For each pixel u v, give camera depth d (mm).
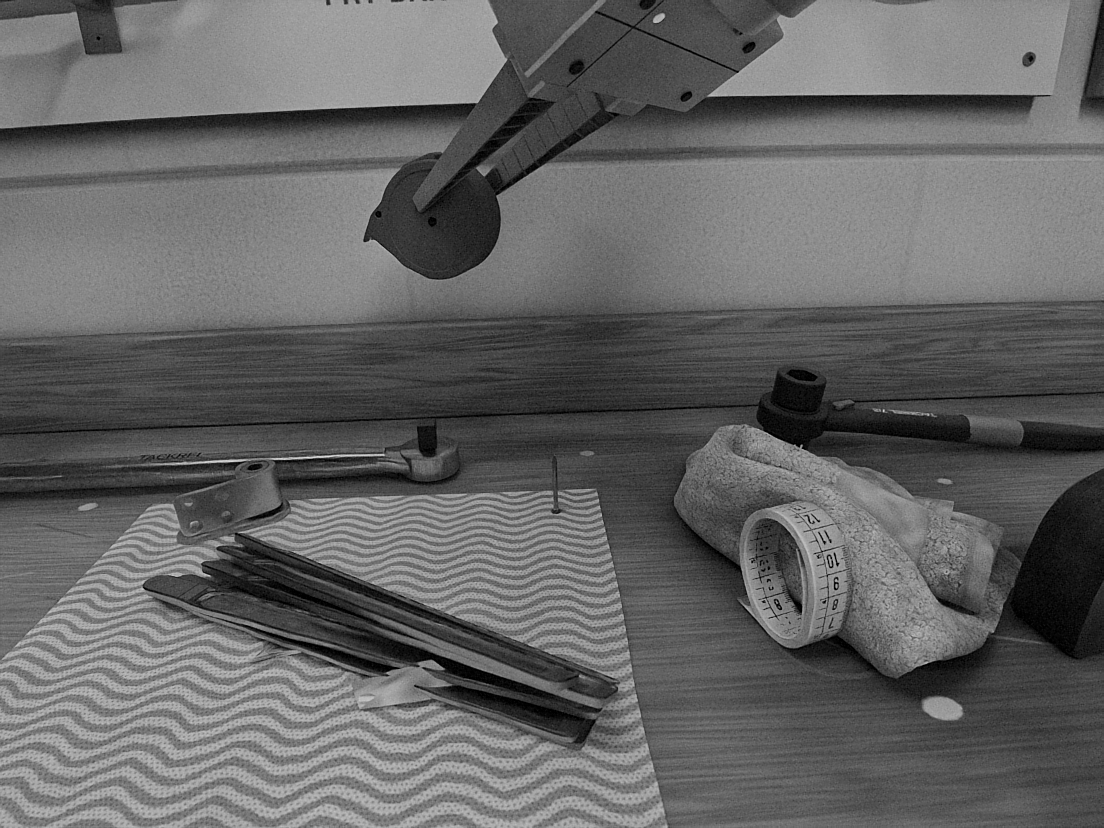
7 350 542
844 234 545
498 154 514
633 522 418
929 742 262
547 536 404
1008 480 450
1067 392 582
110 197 517
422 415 574
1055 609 301
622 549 392
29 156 503
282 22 458
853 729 270
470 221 379
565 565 377
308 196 522
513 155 381
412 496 453
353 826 236
